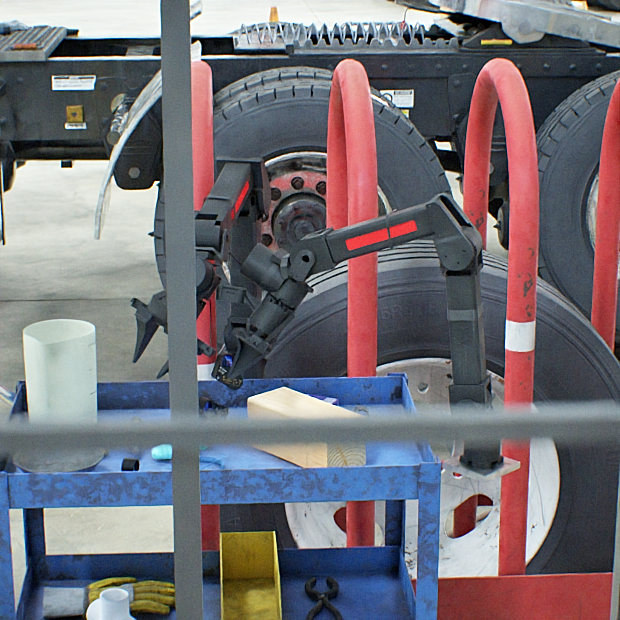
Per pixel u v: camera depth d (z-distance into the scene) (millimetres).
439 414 167
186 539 171
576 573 3162
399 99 5896
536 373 3279
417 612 2558
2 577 2495
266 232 5487
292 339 3227
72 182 9226
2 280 7046
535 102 5932
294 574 3020
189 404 167
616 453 3337
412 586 3140
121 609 2742
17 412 2815
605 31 5918
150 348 6054
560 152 5525
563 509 3387
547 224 5576
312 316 3223
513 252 2996
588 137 5513
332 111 3389
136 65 5799
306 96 5097
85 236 7881
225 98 5421
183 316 164
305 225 5342
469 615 3167
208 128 2972
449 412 168
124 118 5465
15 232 7970
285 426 165
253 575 2998
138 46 6526
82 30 17804
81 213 8403
